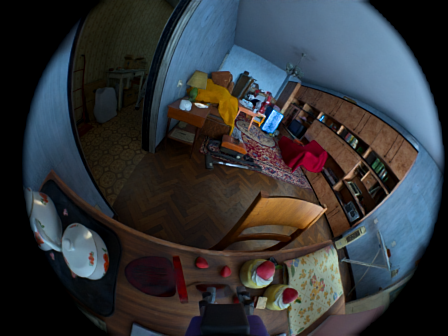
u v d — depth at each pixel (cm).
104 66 75.6
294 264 24.5
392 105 61.5
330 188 193.8
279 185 193.3
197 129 123.4
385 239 59.4
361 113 141.6
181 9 34.2
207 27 79.1
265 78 457.8
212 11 56.8
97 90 78.5
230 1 59.3
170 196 101.6
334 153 204.1
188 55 91.3
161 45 55.3
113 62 89.6
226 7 68.1
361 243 104.8
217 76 222.9
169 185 109.0
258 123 381.9
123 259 12.1
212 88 156.3
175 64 79.3
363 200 136.7
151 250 17.1
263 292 17.9
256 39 232.0
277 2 53.9
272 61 380.9
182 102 105.3
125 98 148.9
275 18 98.8
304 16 60.3
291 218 41.8
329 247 33.9
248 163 194.9
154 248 17.7
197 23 57.7
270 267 18.5
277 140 376.8
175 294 12.3
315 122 276.0
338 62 117.2
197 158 155.2
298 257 27.6
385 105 82.4
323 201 200.0
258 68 428.0
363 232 90.8
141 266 13.4
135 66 132.5
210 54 163.0
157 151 131.3
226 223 107.4
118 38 59.2
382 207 91.7
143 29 91.9
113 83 122.3
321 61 160.9
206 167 147.3
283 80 457.4
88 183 30.4
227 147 178.3
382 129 95.4
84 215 11.2
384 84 51.7
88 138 80.5
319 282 21.4
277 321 10.8
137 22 63.4
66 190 9.7
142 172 102.4
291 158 250.6
